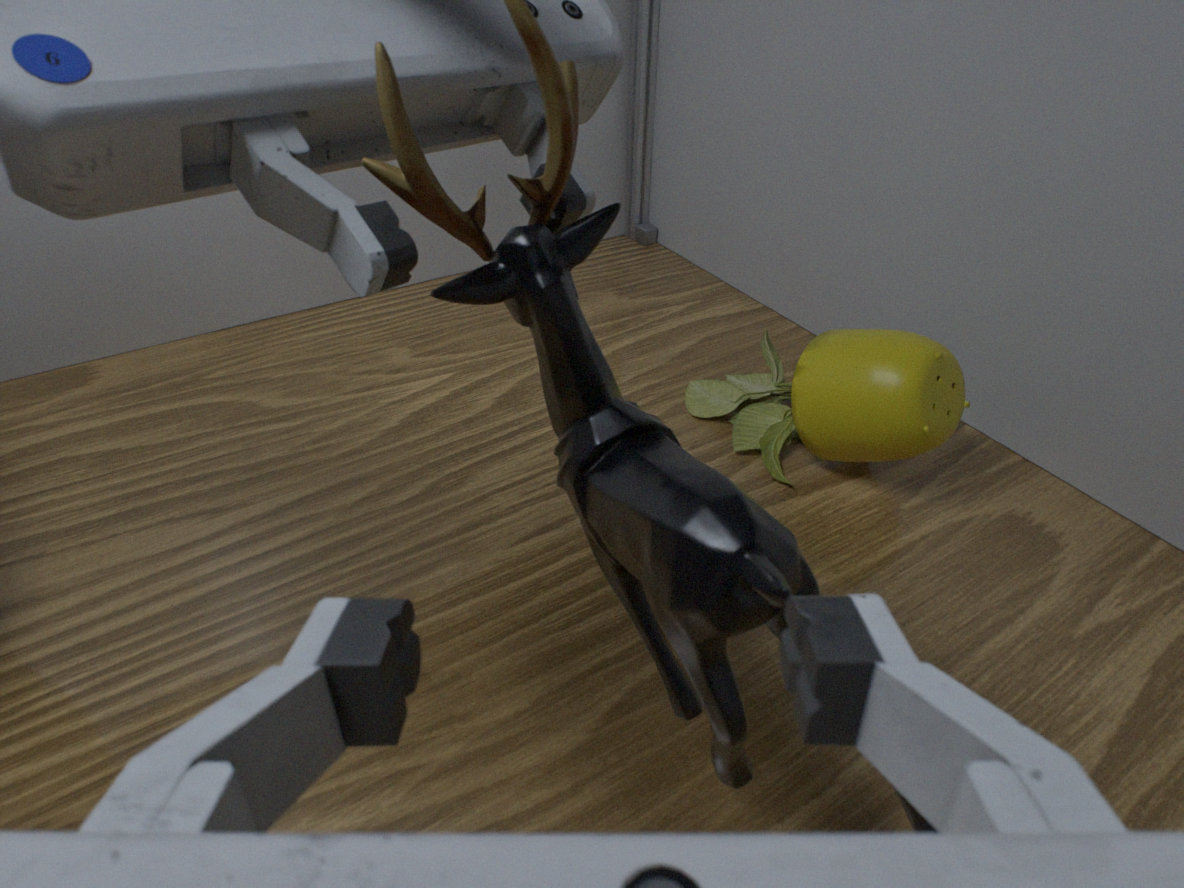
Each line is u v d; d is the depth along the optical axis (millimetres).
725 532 158
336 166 197
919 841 62
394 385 763
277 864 61
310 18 174
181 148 157
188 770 78
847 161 728
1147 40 476
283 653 488
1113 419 580
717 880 59
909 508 608
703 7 834
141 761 79
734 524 159
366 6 186
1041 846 61
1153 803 406
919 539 578
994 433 683
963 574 547
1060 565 555
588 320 885
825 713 98
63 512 601
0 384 764
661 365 798
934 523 593
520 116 222
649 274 997
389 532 583
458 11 205
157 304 808
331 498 617
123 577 543
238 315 865
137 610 517
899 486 631
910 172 668
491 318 889
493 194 957
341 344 835
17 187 148
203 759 81
